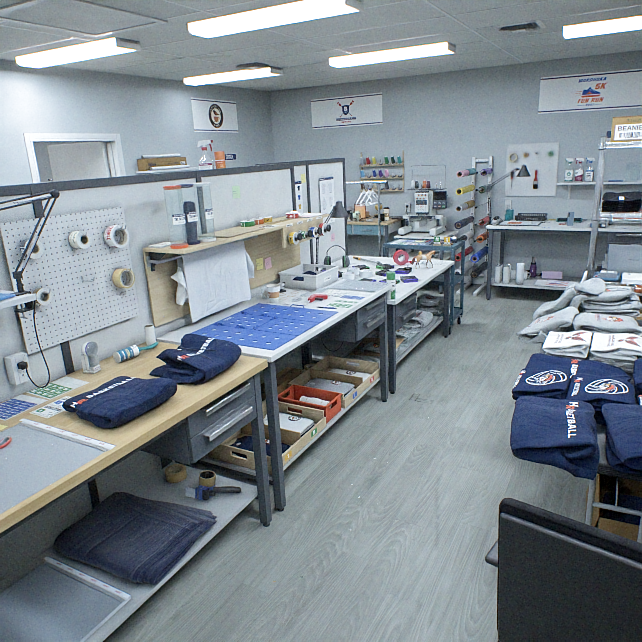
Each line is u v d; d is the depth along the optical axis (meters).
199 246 2.805
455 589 2.363
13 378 2.259
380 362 4.047
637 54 5.942
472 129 6.956
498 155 6.896
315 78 6.945
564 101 6.388
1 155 4.815
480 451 3.411
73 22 3.566
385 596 2.344
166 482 2.888
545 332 3.084
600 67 6.133
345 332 3.585
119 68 5.465
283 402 3.505
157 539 2.377
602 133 6.299
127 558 2.264
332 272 3.993
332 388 3.790
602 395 2.155
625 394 2.160
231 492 2.752
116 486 2.861
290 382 3.805
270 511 2.812
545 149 6.605
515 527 1.303
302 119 8.035
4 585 2.233
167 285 3.003
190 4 3.300
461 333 5.551
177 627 2.239
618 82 6.090
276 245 3.900
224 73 6.072
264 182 3.736
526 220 6.659
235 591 2.409
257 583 2.448
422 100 7.150
